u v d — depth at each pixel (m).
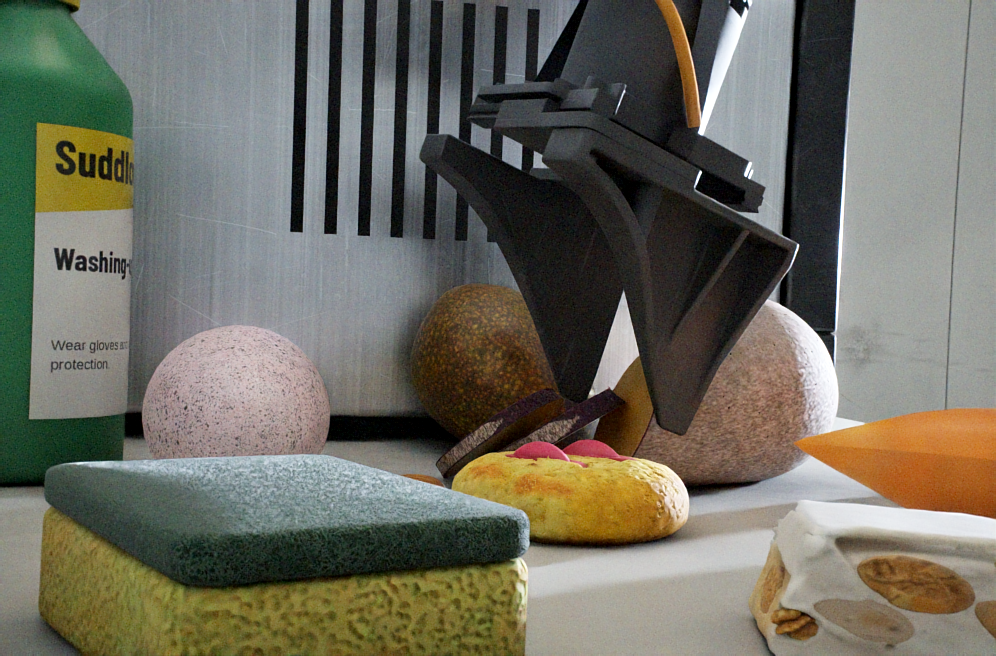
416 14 0.624
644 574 0.335
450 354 0.565
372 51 0.619
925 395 3.524
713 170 0.456
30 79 0.445
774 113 0.661
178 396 0.391
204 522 0.207
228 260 0.609
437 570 0.217
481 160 0.490
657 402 0.460
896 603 0.256
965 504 0.393
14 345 0.445
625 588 0.317
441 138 0.484
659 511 0.374
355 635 0.208
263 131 0.611
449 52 0.627
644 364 0.456
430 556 0.214
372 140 0.620
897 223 3.494
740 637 0.275
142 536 0.210
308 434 0.397
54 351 0.450
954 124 3.517
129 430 0.635
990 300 3.553
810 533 0.259
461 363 0.562
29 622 0.268
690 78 0.436
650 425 0.472
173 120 0.602
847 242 3.468
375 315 0.623
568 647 0.260
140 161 0.600
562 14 0.638
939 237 3.519
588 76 0.429
